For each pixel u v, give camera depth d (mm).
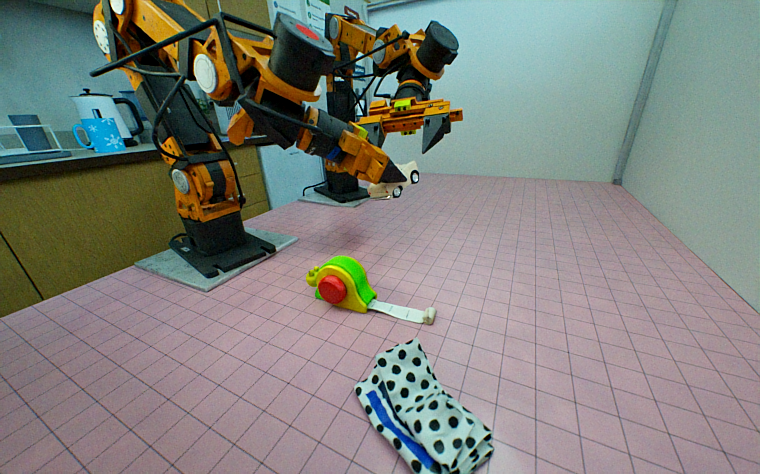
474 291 415
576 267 464
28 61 1194
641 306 369
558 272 452
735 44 472
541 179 1021
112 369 311
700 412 242
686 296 384
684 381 269
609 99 866
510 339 326
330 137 362
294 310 392
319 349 325
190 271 488
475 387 272
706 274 430
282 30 282
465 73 1009
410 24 1027
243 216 1582
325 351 322
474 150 1094
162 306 413
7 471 222
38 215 887
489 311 373
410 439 220
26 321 394
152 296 438
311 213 777
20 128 909
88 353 334
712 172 476
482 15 925
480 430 216
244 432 242
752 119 409
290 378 290
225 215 523
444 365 297
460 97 1046
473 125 1062
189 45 345
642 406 249
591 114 898
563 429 234
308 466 217
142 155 1088
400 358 263
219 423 251
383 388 258
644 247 517
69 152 982
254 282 463
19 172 822
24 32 1174
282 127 348
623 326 338
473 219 683
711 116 504
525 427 236
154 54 418
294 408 260
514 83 957
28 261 882
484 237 586
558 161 986
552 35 868
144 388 287
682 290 396
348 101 790
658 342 313
